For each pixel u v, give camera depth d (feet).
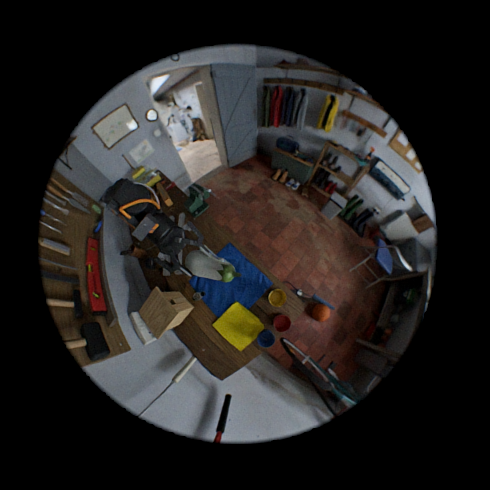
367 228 4.566
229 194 6.231
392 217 2.990
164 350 1.038
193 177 7.357
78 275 0.573
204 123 8.345
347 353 2.502
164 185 2.938
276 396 1.233
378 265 3.653
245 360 1.243
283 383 1.853
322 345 2.989
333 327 3.201
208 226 2.156
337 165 4.273
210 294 1.691
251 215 5.545
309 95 2.254
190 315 1.585
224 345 1.369
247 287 1.682
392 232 3.169
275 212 5.485
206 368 1.240
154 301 1.140
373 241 4.156
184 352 1.273
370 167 2.792
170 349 1.132
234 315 1.528
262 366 2.298
